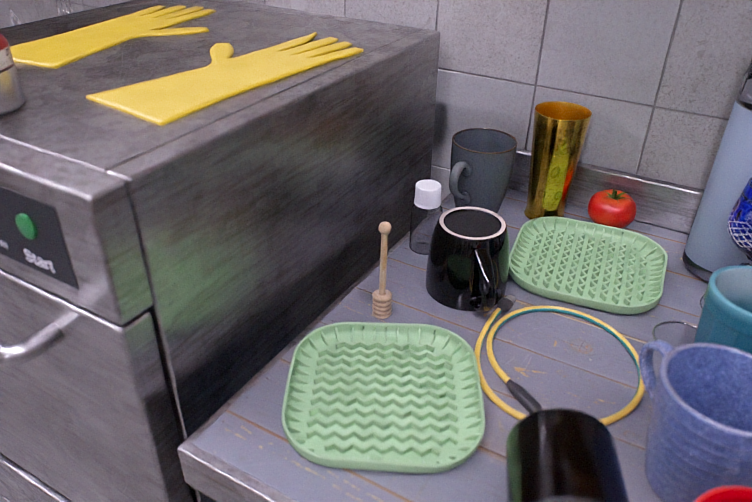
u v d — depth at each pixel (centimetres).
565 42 78.8
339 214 69.6
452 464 48.3
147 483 57.5
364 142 69.9
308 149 60.6
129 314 46.3
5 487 83.5
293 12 86.6
